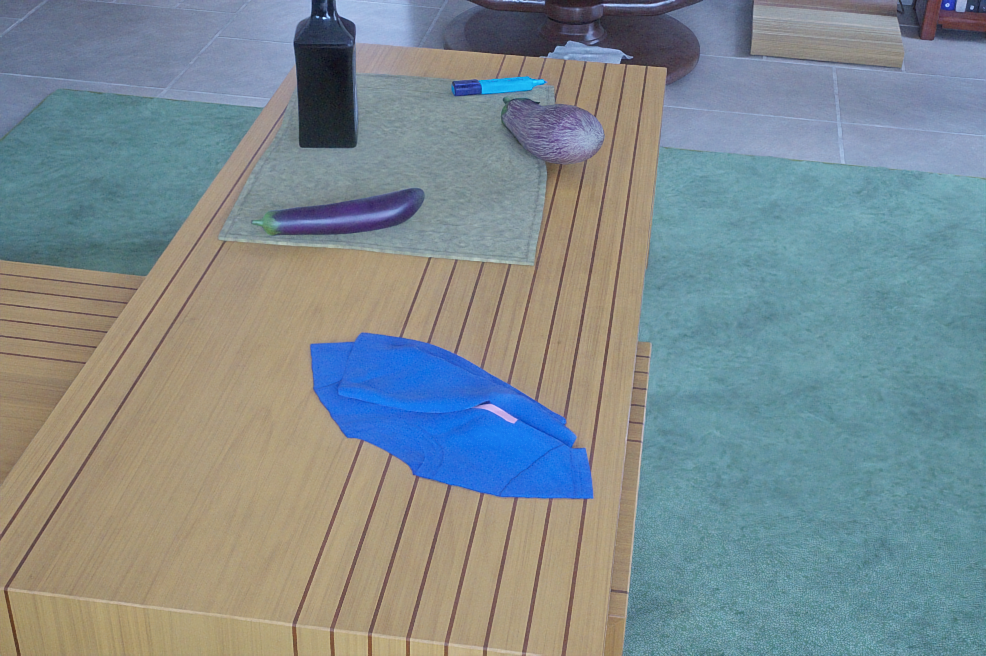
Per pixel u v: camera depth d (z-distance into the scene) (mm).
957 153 3022
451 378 1555
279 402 1536
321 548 1340
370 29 3533
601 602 1289
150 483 1413
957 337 2382
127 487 1407
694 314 2414
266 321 1672
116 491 1401
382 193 1948
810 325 2406
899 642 1774
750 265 2565
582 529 1374
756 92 3268
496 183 1984
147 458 1447
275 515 1378
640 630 1779
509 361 1616
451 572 1317
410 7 3673
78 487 1405
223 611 1265
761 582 1857
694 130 3081
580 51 3301
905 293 2501
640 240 1866
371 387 1550
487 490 1416
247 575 1305
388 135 2106
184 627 1275
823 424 2165
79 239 2571
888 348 2348
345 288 1741
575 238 1865
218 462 1445
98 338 1704
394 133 2113
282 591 1289
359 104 2198
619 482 1437
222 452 1459
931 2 3529
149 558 1321
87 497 1392
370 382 1561
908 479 2054
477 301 1724
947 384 2255
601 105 2233
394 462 1453
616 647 1353
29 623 1301
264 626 1260
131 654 1303
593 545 1355
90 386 1550
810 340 2363
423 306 1711
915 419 2176
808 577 1871
